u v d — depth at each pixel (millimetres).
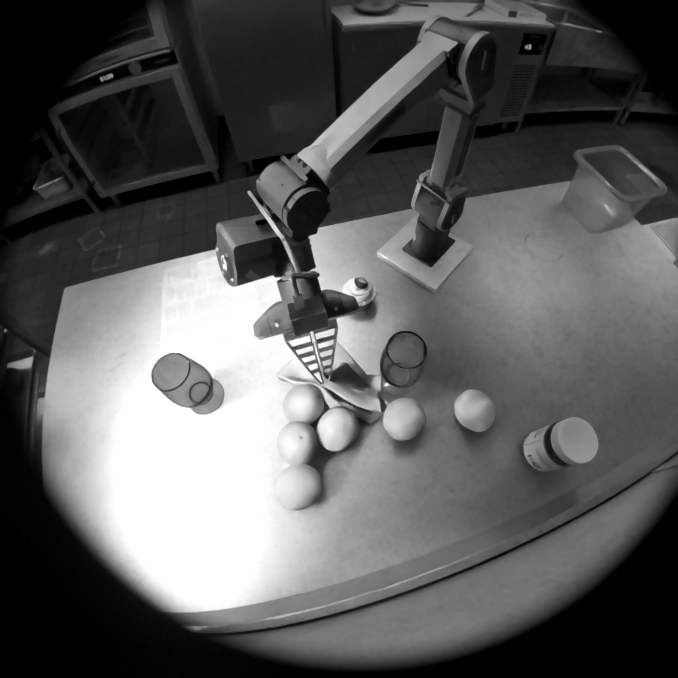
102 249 1927
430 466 504
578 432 413
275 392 567
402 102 346
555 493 477
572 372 588
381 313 654
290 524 458
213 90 2320
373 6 1633
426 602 297
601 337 627
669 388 564
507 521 456
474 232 777
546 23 1839
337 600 335
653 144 2731
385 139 2549
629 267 727
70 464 484
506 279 703
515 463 505
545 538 360
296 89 1839
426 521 462
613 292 687
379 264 722
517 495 478
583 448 401
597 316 653
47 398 544
